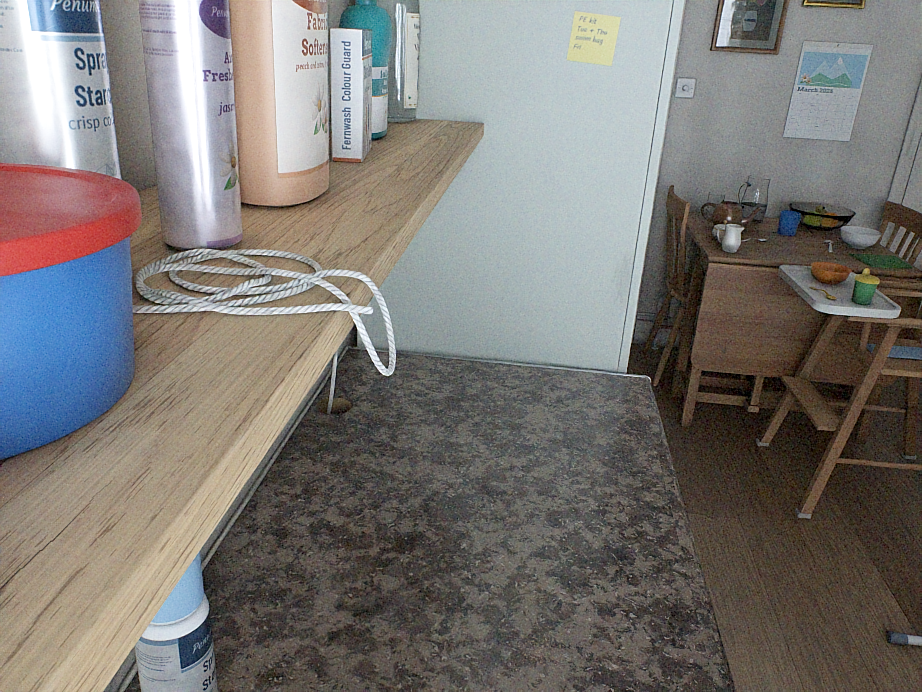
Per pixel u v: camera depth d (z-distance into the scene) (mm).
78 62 370
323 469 1081
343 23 963
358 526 963
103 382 289
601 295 1411
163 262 467
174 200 484
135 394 312
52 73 364
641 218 1350
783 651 2024
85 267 265
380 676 744
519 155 1332
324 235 558
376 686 733
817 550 2438
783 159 3577
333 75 814
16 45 355
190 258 475
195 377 330
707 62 3458
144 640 559
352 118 832
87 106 380
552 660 775
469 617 825
